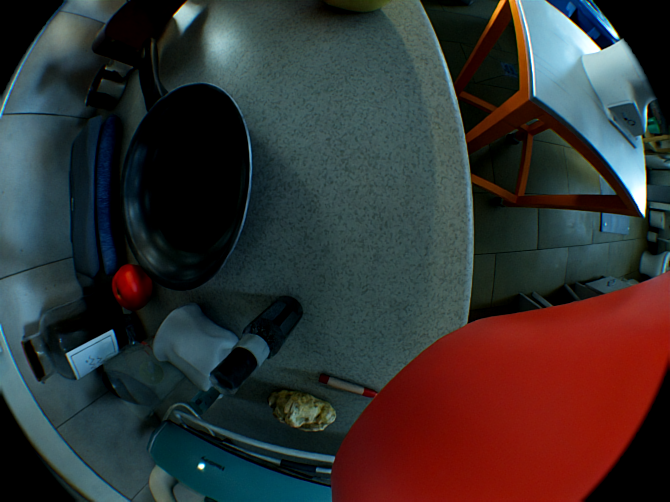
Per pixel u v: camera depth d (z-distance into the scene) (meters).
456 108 0.148
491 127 0.311
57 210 0.201
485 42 0.334
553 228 0.838
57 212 0.201
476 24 0.694
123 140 0.228
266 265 0.203
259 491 0.126
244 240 0.204
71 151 0.213
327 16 0.149
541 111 0.179
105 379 0.219
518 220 0.892
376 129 0.164
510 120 0.253
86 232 0.190
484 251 0.962
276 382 0.228
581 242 0.784
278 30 0.161
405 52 0.145
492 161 0.879
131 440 0.247
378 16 0.139
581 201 0.334
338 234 0.185
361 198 0.176
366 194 0.175
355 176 0.175
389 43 0.145
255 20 0.162
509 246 0.925
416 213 0.169
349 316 0.195
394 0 0.130
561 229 0.822
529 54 0.148
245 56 0.173
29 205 0.125
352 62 0.156
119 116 0.227
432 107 0.151
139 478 0.188
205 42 0.177
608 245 0.698
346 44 0.153
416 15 0.131
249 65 0.174
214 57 0.179
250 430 0.264
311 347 0.209
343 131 0.170
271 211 0.194
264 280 0.206
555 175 0.784
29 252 0.130
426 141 0.158
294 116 0.175
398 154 0.165
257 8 0.158
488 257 0.961
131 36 0.126
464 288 0.170
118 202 0.246
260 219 0.197
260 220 0.197
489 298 0.988
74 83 0.150
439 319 0.179
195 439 0.169
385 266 0.181
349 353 0.201
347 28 0.149
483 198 0.923
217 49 0.177
